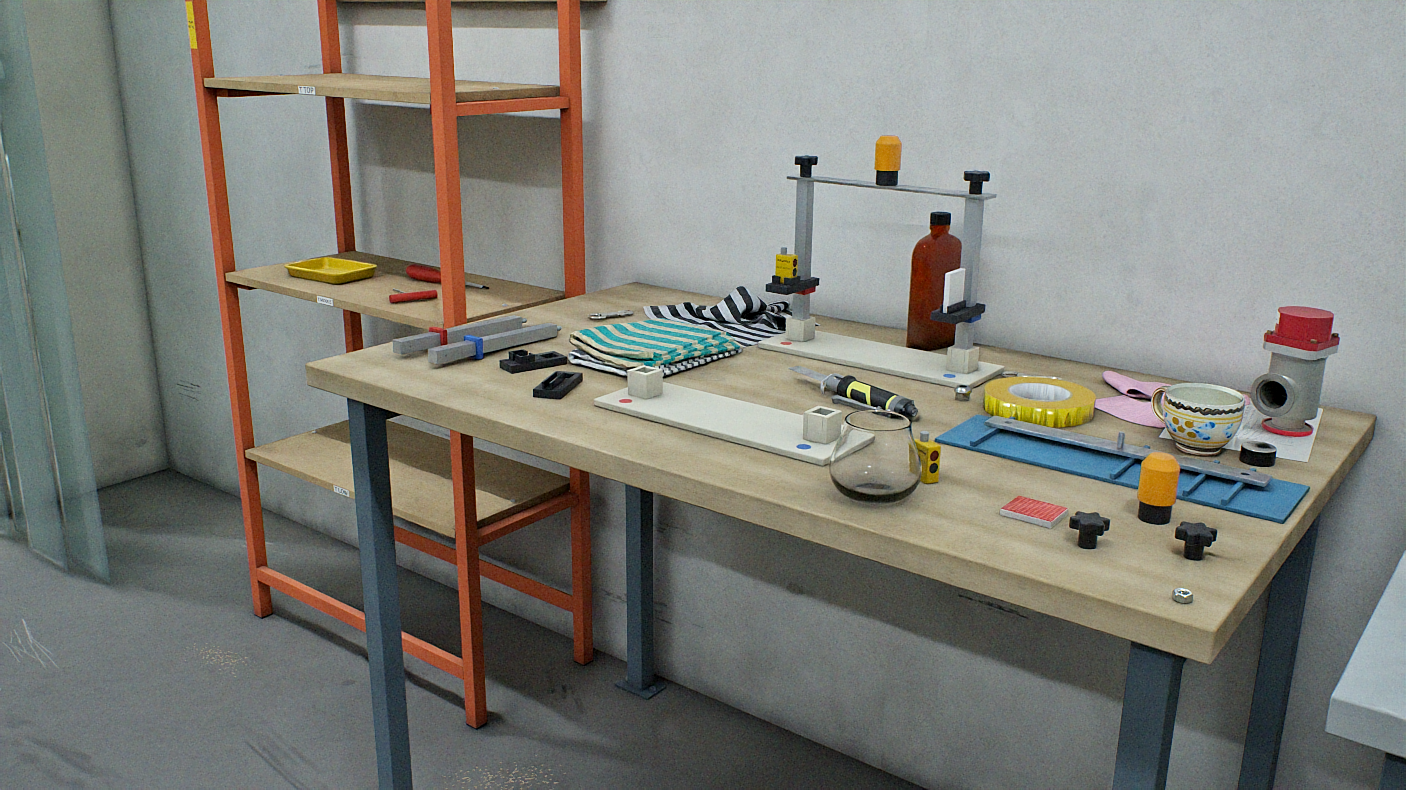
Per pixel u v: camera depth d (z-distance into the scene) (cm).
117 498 347.2
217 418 345.8
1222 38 160.5
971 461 141.3
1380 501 161.8
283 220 303.0
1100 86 171.7
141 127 334.4
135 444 360.6
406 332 282.8
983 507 128.0
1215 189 165.4
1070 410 152.8
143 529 326.6
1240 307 167.0
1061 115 176.1
